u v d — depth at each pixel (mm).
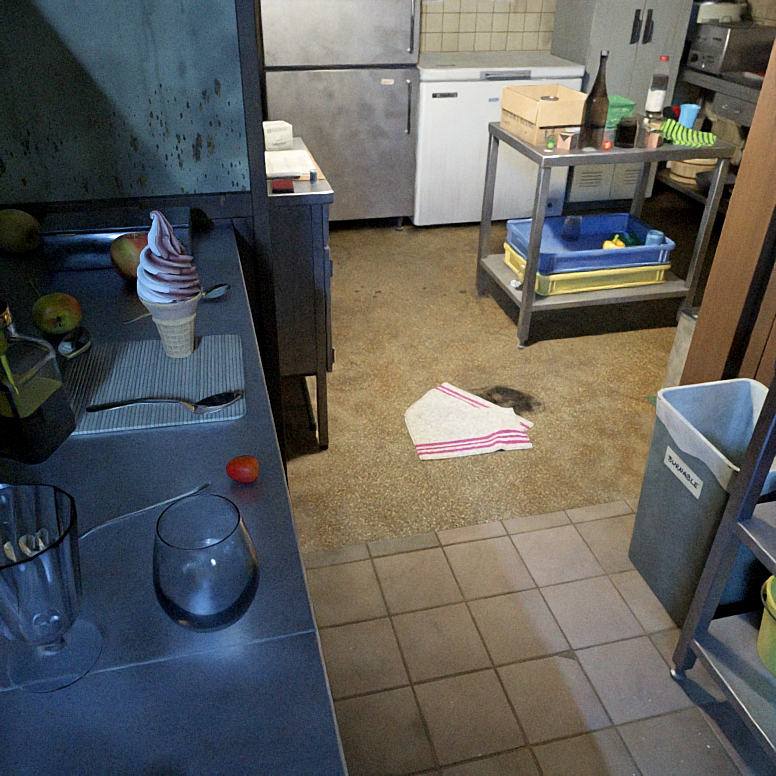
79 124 1234
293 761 496
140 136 1268
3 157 1232
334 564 1947
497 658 1704
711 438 1854
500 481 2249
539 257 2850
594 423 2525
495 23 4187
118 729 514
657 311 3282
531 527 2079
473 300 3341
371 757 1494
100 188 1297
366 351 2921
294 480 2234
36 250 1252
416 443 2400
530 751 1514
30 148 1235
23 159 1242
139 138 1269
